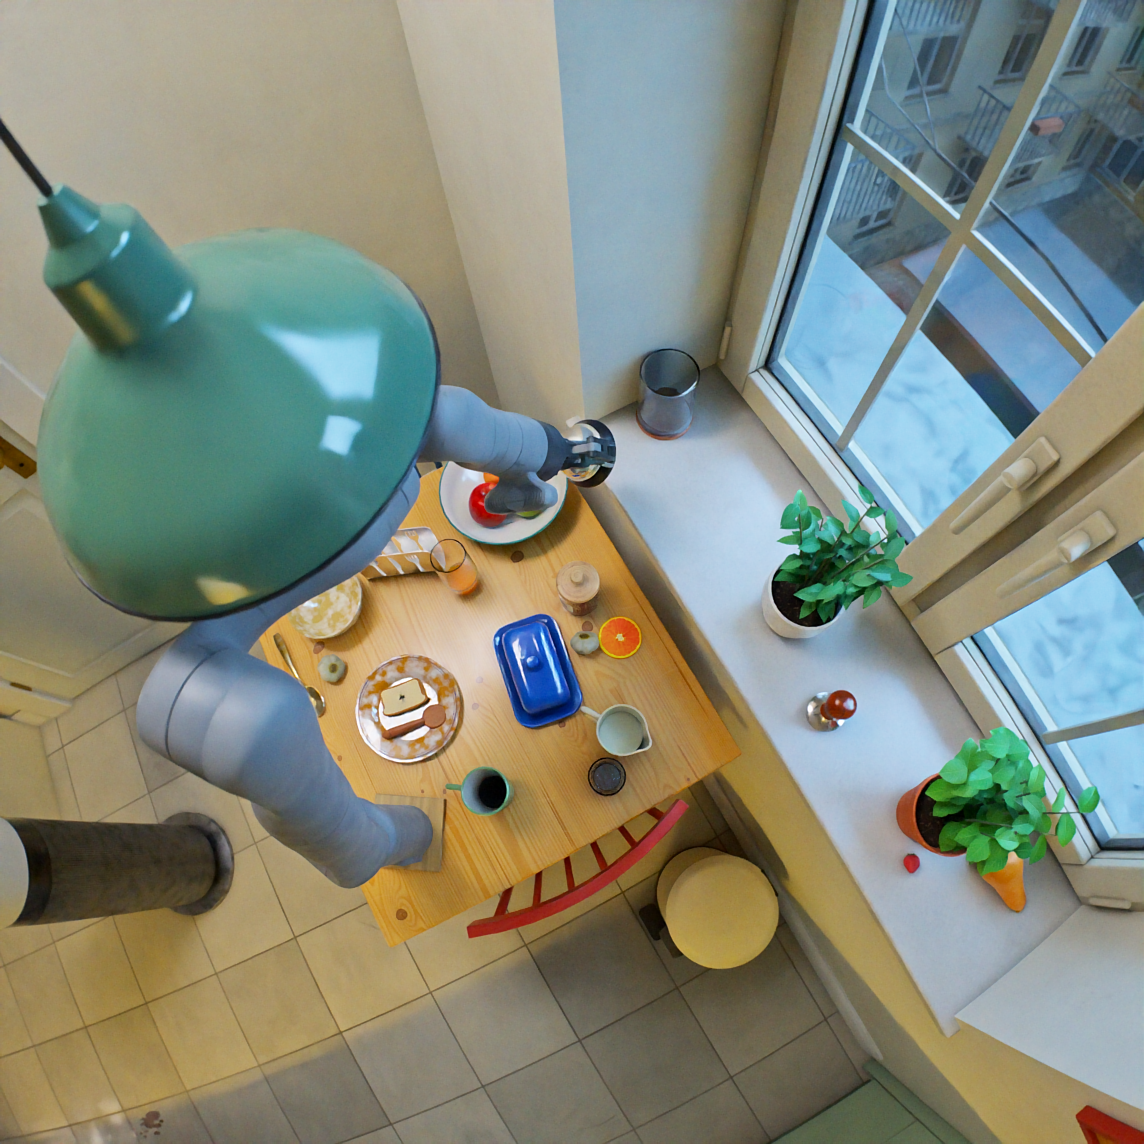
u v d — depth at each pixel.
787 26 0.548
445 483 1.191
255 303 0.318
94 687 1.911
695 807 1.728
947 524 0.737
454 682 1.107
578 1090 1.482
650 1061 1.502
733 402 1.106
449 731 1.077
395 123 0.969
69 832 1.179
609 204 0.695
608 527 1.339
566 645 1.138
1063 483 0.563
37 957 1.599
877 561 0.722
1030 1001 0.670
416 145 1.028
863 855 0.850
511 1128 1.448
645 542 1.026
